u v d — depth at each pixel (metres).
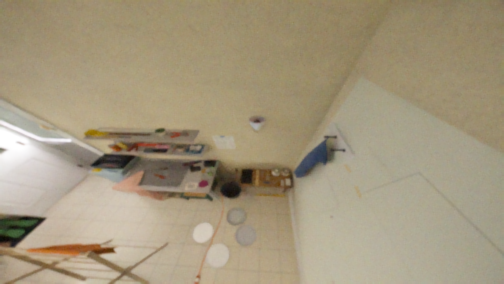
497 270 0.285
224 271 1.489
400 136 0.495
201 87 0.920
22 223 1.802
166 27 0.653
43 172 1.944
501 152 0.287
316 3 0.562
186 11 0.601
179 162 1.818
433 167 0.398
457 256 0.343
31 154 1.831
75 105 1.118
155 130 1.203
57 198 2.090
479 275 0.308
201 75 0.848
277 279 1.438
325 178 1.029
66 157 2.195
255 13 0.596
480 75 0.320
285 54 0.727
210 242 1.687
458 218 0.344
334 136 0.879
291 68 0.786
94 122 1.295
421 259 0.416
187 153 1.434
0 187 1.624
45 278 1.460
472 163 0.326
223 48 0.717
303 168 1.204
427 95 0.420
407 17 0.491
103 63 0.814
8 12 0.634
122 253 1.614
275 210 1.969
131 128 1.333
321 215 1.063
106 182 2.344
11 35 0.713
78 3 0.596
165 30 0.663
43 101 1.098
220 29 0.649
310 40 0.669
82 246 1.056
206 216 1.916
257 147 1.536
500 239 0.284
